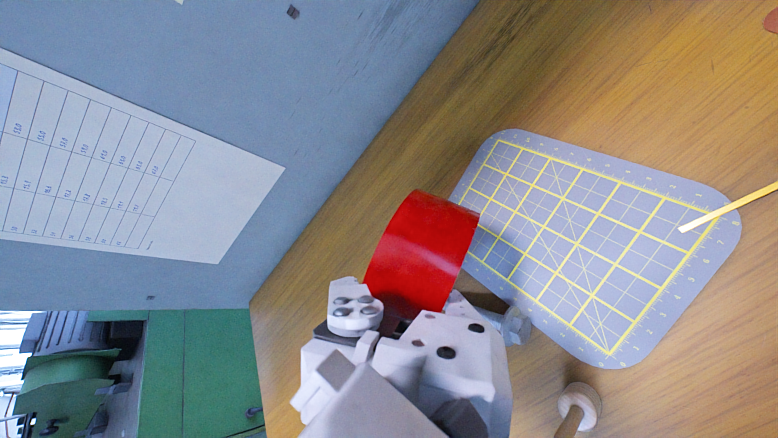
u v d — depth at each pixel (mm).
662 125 178
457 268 138
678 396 147
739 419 132
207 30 229
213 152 299
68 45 199
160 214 321
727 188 153
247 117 291
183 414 688
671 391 149
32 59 196
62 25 191
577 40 227
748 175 149
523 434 189
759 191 143
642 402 155
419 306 140
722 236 148
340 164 389
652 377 155
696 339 148
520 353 202
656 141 179
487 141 257
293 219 422
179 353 775
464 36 310
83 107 226
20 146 224
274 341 417
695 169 163
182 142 279
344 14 266
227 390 789
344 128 353
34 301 324
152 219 320
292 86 290
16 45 188
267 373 410
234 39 242
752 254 142
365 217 347
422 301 139
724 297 145
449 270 138
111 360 728
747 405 132
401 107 351
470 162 264
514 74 258
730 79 162
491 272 227
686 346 150
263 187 358
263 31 247
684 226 159
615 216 182
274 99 291
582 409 152
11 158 227
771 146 146
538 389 189
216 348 848
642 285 165
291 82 287
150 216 317
